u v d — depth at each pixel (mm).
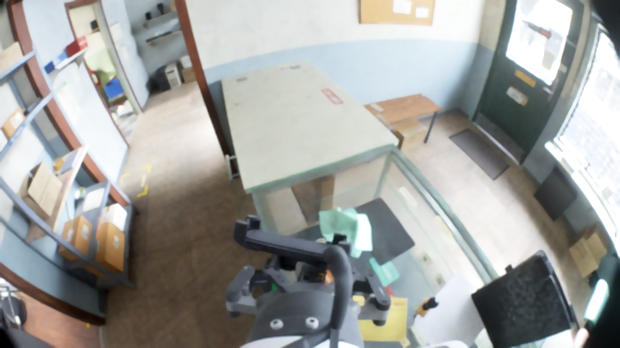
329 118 958
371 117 948
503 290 294
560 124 1111
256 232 271
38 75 729
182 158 2292
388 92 1975
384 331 386
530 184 1630
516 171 1785
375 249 707
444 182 1815
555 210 1217
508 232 1344
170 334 1074
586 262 688
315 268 240
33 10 565
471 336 326
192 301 1261
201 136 2541
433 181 1835
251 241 234
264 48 1346
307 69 1359
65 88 1261
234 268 1442
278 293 168
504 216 1458
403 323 390
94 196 1312
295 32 1335
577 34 580
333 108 1012
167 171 2167
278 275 190
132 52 2982
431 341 350
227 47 1255
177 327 1117
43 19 745
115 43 2333
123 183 2088
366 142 835
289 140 872
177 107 3156
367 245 550
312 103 1054
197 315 1192
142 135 2724
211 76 1347
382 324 147
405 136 1972
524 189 1604
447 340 340
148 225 1704
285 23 1270
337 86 1168
